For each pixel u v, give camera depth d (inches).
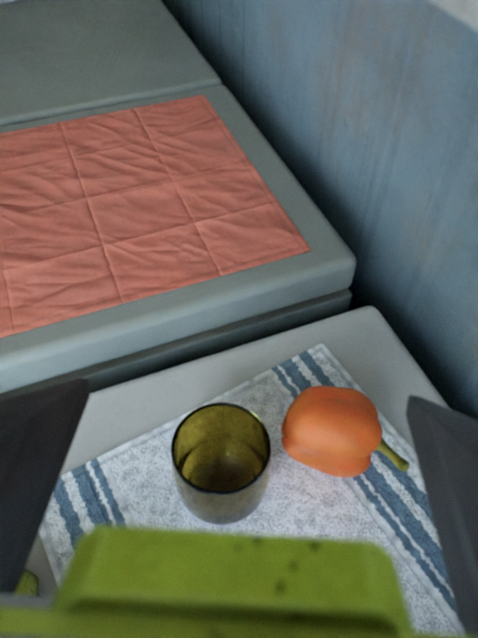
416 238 24.81
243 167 29.36
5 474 4.03
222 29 40.11
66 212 26.89
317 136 30.96
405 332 28.03
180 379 22.14
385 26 22.63
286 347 23.20
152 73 35.93
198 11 43.96
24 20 40.91
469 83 19.22
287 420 18.43
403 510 18.64
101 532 2.33
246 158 29.89
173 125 31.93
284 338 23.51
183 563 2.17
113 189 28.06
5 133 31.25
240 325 25.61
